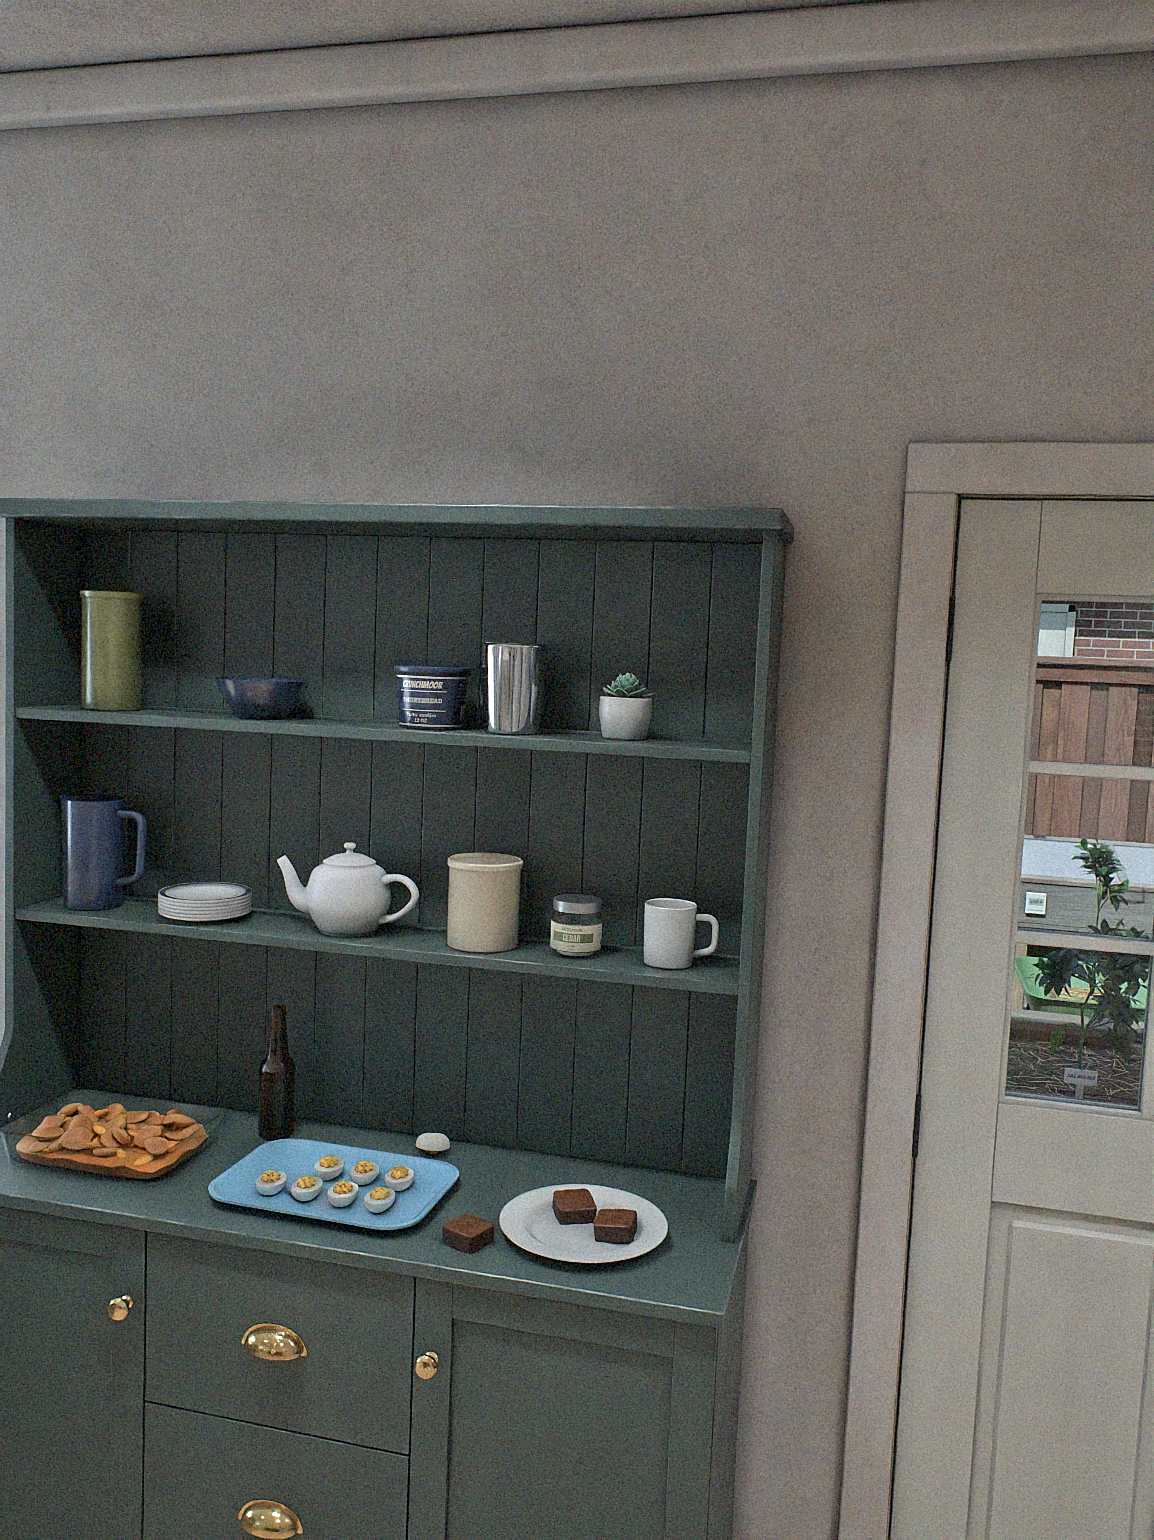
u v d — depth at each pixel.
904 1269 2.029
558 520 1.821
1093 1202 1.952
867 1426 2.045
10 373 2.301
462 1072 2.154
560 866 2.083
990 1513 2.032
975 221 1.881
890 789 1.959
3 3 1.969
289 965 2.219
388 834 2.154
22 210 2.270
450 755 2.115
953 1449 2.034
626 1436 1.700
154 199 2.205
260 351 2.178
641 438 2.028
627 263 2.012
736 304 1.975
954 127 1.878
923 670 1.933
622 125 1.997
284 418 2.176
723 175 1.965
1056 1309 1.980
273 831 2.207
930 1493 2.048
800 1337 2.077
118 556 2.240
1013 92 1.855
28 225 2.269
